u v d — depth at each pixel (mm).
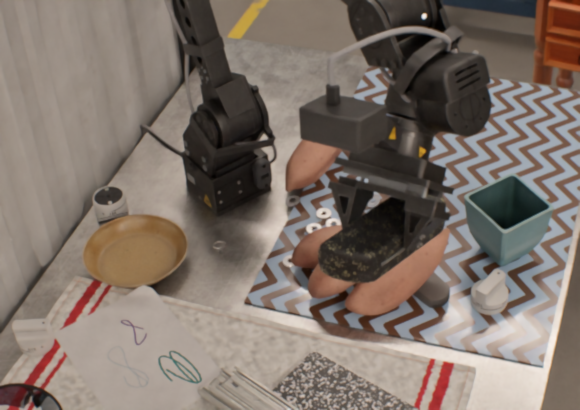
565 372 2345
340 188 1039
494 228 1301
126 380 1252
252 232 1451
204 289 1372
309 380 1223
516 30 3485
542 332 1270
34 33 1325
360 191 1039
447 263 1375
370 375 1236
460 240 1407
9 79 1266
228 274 1391
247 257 1413
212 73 1360
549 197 1463
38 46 1340
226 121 1369
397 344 1277
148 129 1647
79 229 1479
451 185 1497
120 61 1542
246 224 1465
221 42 1353
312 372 1232
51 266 1423
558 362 2370
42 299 1375
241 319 1320
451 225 1432
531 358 1239
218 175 1447
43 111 1393
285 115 1658
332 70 907
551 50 2335
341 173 1533
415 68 944
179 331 1310
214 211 1481
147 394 1234
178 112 1684
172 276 1394
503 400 1197
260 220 1470
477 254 1384
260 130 1422
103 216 1484
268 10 3681
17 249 1395
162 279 1366
